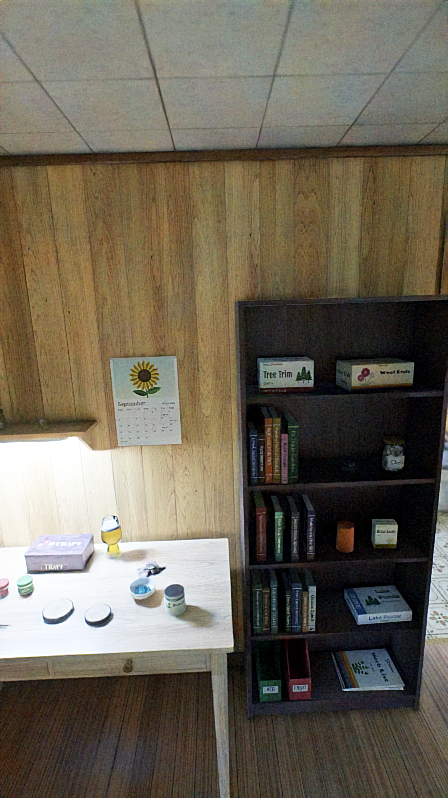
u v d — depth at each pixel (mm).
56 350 1691
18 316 1656
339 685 1841
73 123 1273
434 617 2334
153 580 1538
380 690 1810
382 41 922
